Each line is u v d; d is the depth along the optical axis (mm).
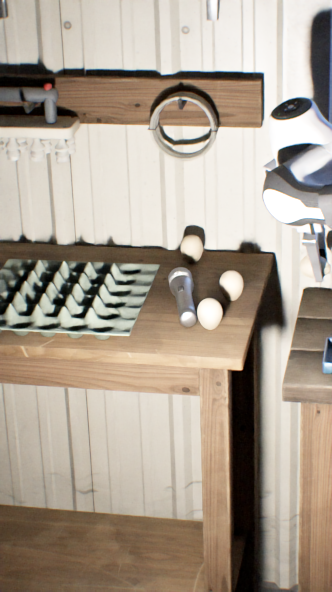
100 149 2462
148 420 2701
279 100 2345
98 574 2577
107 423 2724
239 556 2617
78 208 2526
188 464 2723
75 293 2249
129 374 2166
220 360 2075
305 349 2243
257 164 2415
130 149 2448
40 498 2848
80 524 2739
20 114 2418
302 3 2247
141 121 2377
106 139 2452
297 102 2011
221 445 2185
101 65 2391
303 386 2124
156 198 2485
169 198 2459
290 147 2016
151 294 2308
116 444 2744
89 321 2156
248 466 2608
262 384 2616
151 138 2335
